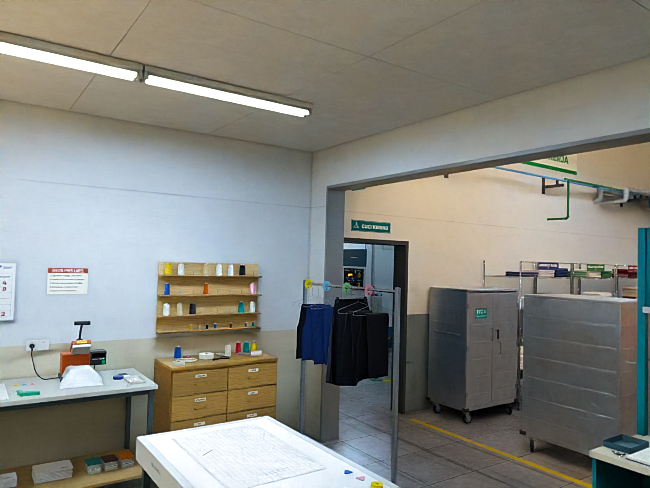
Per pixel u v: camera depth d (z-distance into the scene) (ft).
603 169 29.825
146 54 9.980
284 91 11.937
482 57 9.676
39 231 13.614
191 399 14.247
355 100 12.454
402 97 12.132
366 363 13.597
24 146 13.450
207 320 16.115
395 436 12.802
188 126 15.359
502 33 8.657
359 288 14.175
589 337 15.357
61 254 13.900
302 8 7.991
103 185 14.525
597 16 7.984
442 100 12.271
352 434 18.112
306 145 17.444
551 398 16.253
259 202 17.280
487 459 16.124
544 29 8.469
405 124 14.473
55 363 13.778
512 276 22.300
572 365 15.734
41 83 11.851
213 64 10.399
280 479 7.568
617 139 9.839
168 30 8.898
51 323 13.740
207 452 8.521
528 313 17.042
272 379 15.678
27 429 13.391
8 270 13.146
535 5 7.702
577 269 25.616
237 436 9.334
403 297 20.957
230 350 15.757
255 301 17.061
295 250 18.044
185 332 15.401
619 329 14.668
